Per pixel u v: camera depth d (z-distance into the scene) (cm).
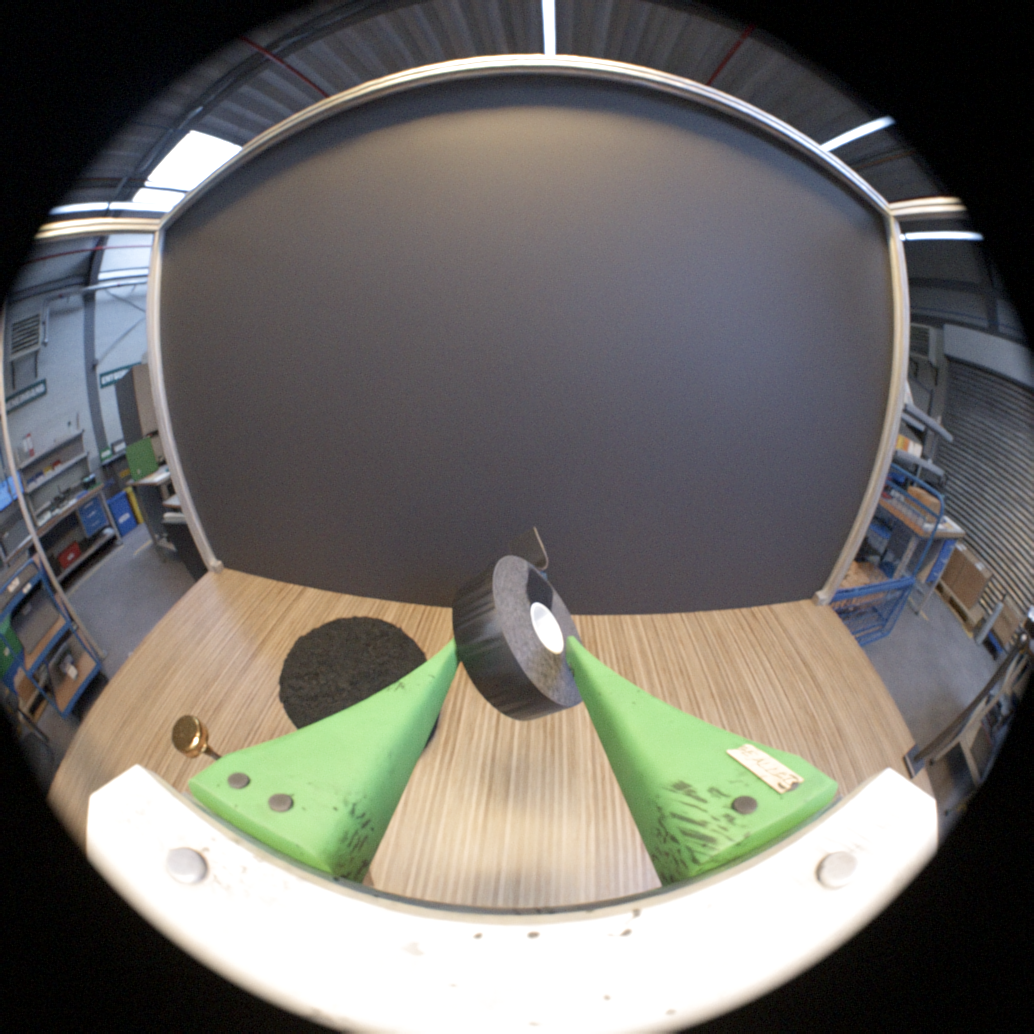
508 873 18.6
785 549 46.9
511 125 20.2
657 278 30.4
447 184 26.0
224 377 39.7
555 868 19.0
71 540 118.9
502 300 34.1
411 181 25.5
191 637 41.5
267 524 54.4
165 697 26.9
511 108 18.2
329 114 15.3
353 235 29.5
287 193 24.0
